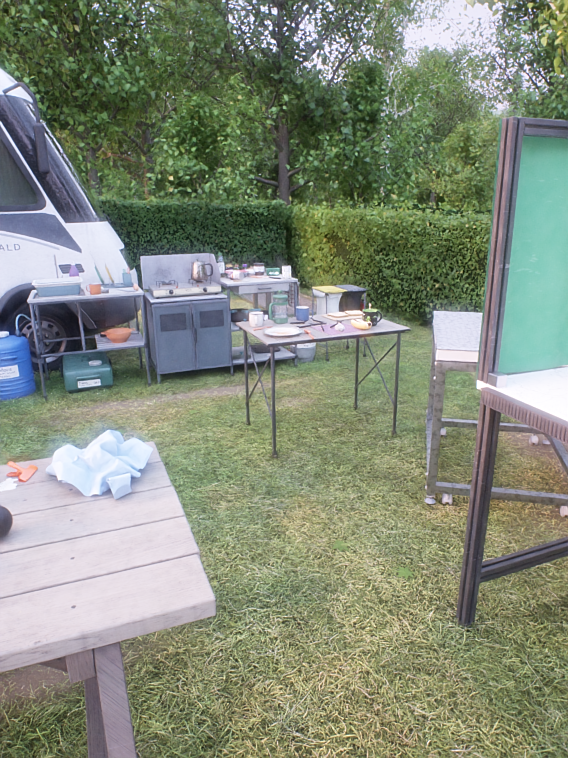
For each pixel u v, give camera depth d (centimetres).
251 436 339.0
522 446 318.6
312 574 210.2
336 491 270.2
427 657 169.8
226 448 321.7
